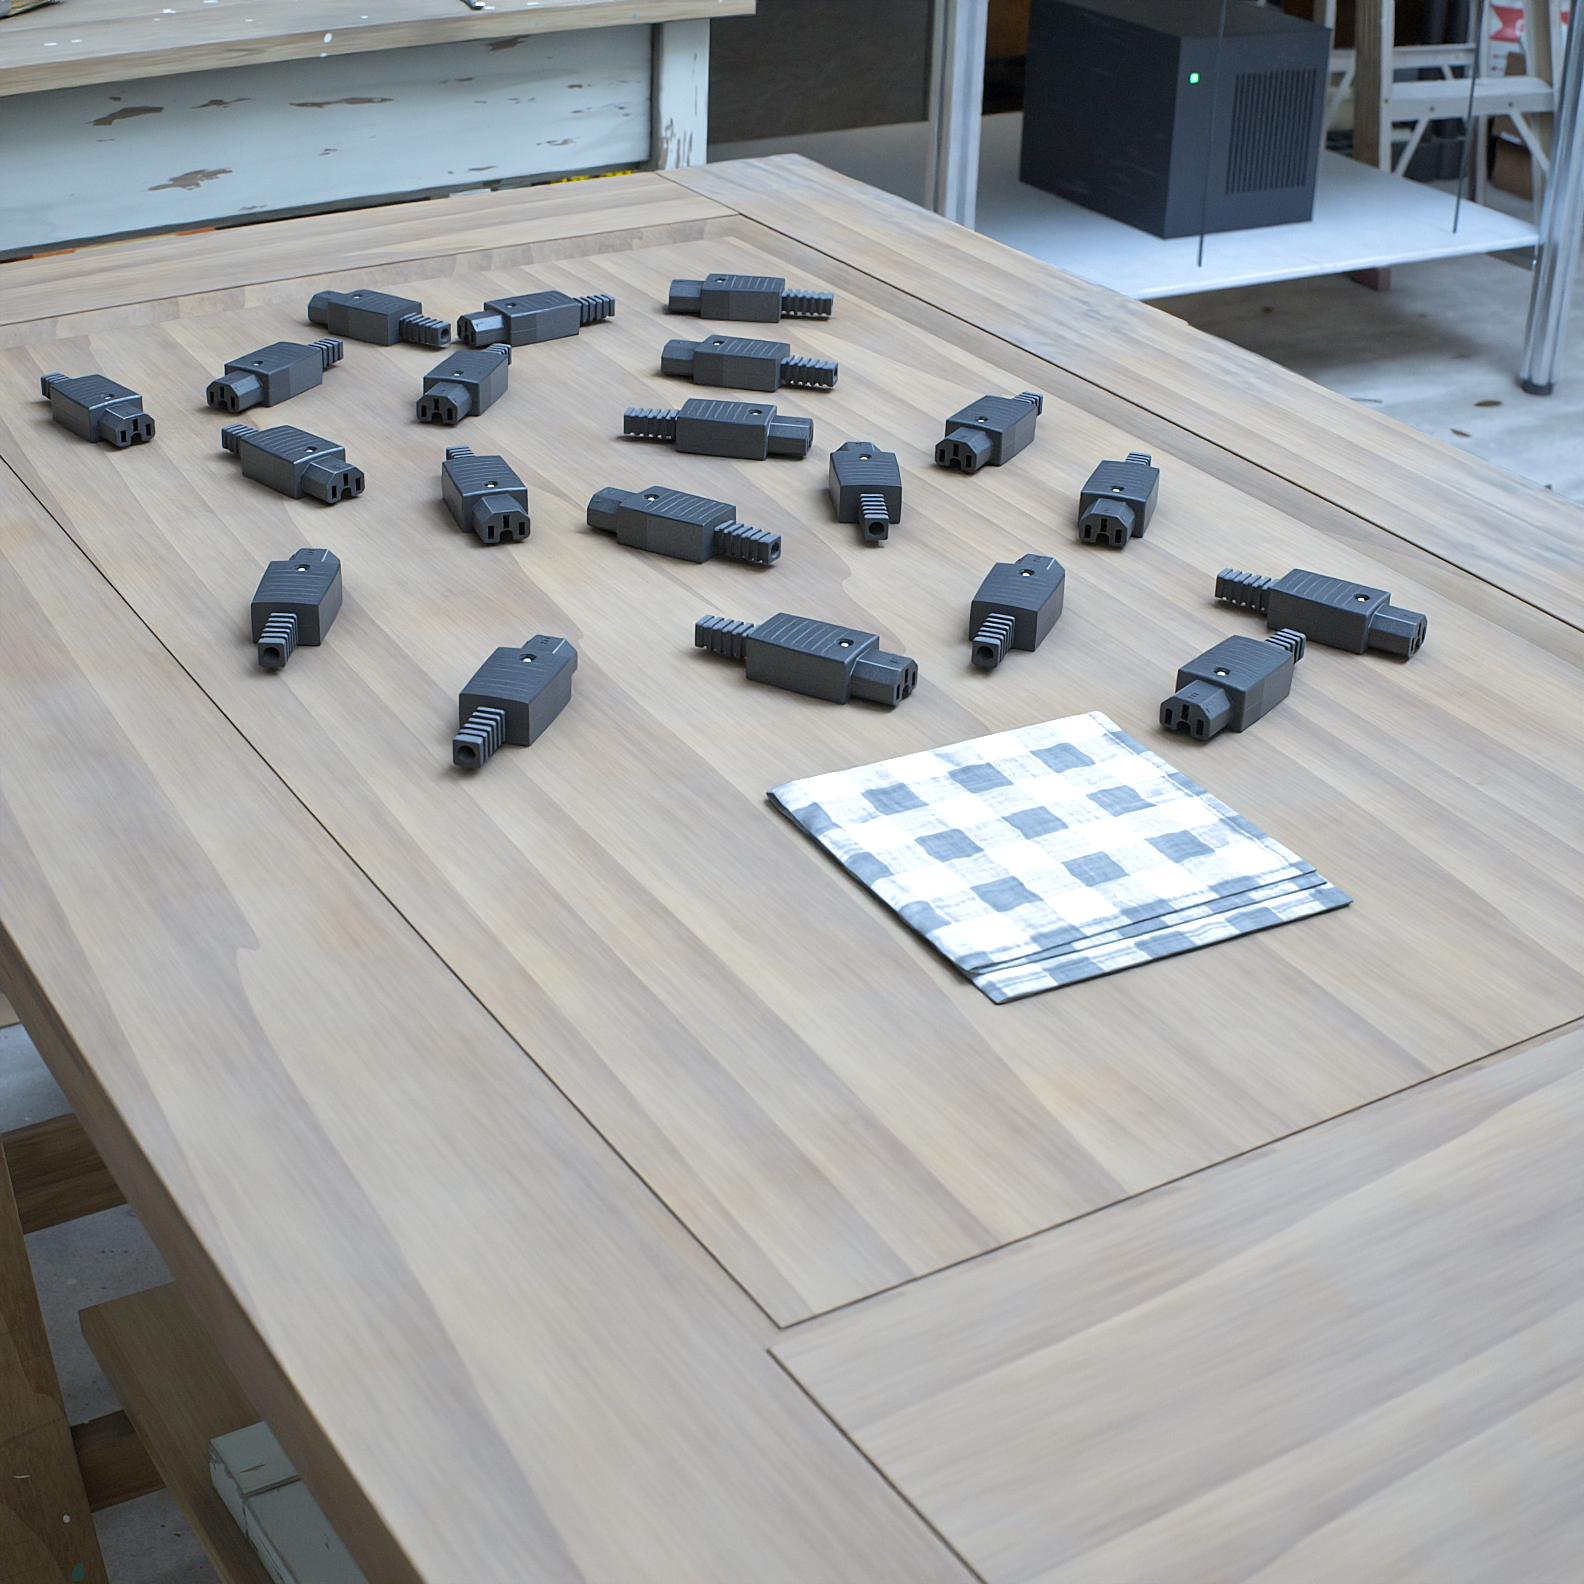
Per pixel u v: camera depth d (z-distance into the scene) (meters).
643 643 1.041
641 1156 0.734
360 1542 0.607
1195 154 3.362
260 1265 0.666
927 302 1.438
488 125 1.913
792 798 0.916
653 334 1.397
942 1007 0.810
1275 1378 0.641
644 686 1.006
